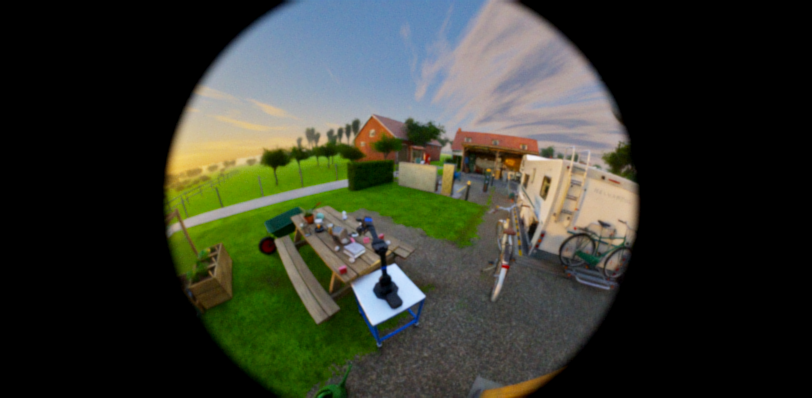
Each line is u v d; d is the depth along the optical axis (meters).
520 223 3.517
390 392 0.573
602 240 1.180
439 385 0.620
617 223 0.944
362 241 1.567
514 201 5.516
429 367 0.796
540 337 0.795
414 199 5.216
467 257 2.331
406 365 0.824
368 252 1.396
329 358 0.799
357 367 0.769
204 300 0.631
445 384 0.622
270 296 1.266
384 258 0.949
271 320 0.977
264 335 0.781
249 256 1.803
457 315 1.330
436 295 1.632
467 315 1.312
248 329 0.749
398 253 1.823
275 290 1.376
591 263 1.135
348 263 1.223
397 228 3.268
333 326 1.140
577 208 1.508
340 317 1.261
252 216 3.210
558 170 1.693
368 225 1.106
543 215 2.090
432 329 1.189
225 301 0.889
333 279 1.189
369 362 0.832
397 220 3.641
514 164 11.710
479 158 13.676
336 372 0.684
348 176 5.944
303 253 2.202
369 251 1.412
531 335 0.864
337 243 1.492
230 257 1.533
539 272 1.743
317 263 2.035
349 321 1.233
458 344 0.993
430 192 6.159
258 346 0.639
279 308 1.158
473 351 0.891
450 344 1.005
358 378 0.669
